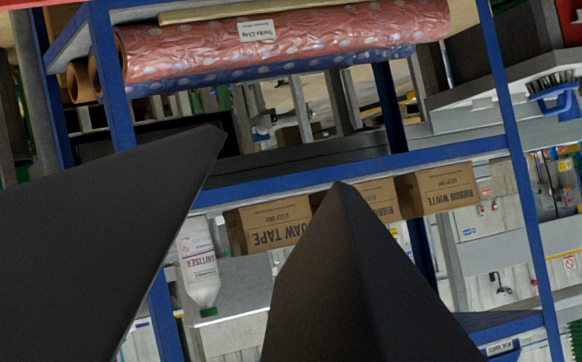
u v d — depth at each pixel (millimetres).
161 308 1873
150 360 7013
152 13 1944
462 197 2238
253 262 2669
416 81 4854
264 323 13698
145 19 1981
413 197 2222
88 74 2188
